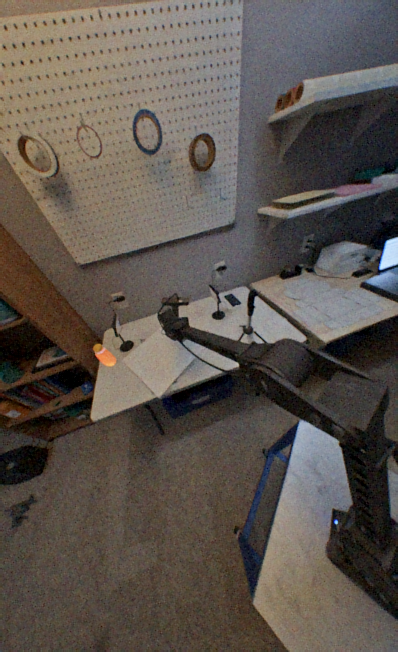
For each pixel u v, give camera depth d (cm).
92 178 63.9
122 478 107.4
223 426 119.3
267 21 53.0
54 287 83.2
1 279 56.4
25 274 67.5
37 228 68.4
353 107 73.7
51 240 72.3
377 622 30.7
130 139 58.9
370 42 62.6
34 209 64.6
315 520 40.2
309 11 54.1
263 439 109.8
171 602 73.0
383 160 93.1
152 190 71.5
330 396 18.8
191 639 66.4
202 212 82.9
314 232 110.6
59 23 42.6
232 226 91.8
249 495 92.4
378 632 30.1
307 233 109.5
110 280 91.0
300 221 102.3
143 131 58.6
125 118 55.5
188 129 61.5
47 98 48.9
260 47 55.8
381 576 24.8
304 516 41.0
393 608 28.4
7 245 63.4
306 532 39.2
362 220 116.2
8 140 52.9
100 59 47.5
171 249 90.0
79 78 48.4
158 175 67.3
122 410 68.1
